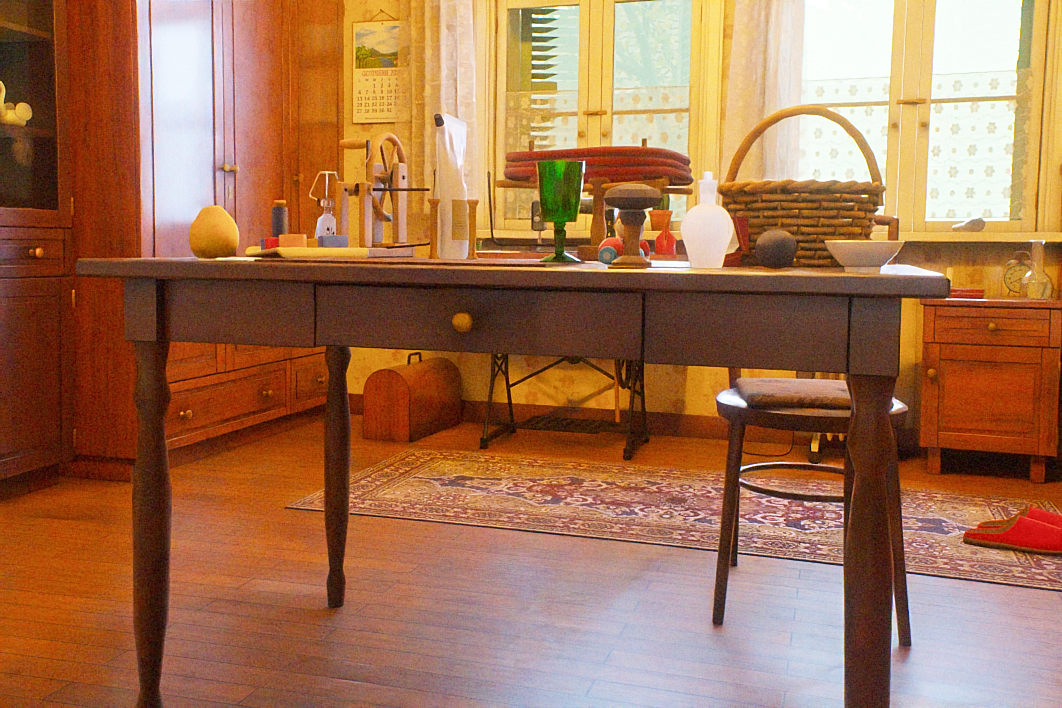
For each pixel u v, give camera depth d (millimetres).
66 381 3405
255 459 3857
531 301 1471
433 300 1517
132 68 3395
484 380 4672
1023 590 2528
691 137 4368
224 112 3851
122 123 3416
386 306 1541
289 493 3343
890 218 2515
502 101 4612
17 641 2133
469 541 2824
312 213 4498
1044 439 3624
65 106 3370
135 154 3414
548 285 1394
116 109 3420
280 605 2325
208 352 3796
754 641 2153
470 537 2863
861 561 1342
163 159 3522
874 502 1340
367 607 2314
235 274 1538
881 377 1323
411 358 4775
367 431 4261
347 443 2292
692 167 4373
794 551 2765
